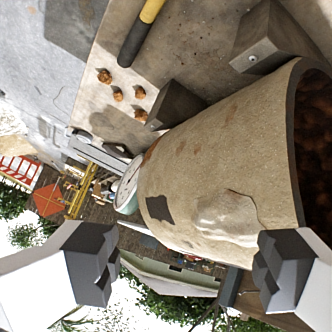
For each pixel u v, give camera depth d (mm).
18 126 4166
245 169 208
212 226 246
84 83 580
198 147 286
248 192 205
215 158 248
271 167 183
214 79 421
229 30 312
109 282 54
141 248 8899
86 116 770
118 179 3249
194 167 282
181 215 315
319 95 303
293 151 175
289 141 174
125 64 421
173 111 447
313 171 389
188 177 289
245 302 599
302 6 234
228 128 239
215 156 249
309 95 311
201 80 436
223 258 290
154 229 421
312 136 371
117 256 63
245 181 207
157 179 370
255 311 554
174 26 338
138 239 8907
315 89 288
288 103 184
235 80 404
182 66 418
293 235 54
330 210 339
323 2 218
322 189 367
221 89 438
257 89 232
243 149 212
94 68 507
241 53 232
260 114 202
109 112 689
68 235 52
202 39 345
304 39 252
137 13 333
